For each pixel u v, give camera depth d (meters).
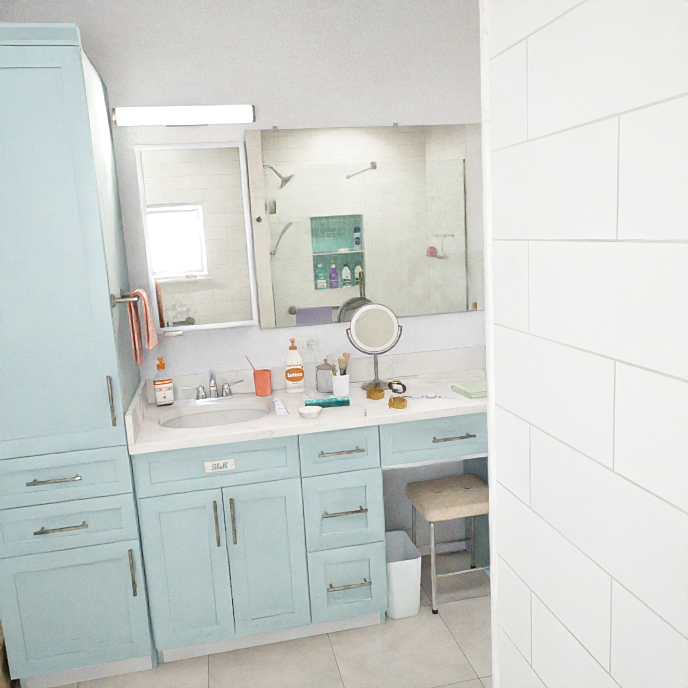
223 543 2.232
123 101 2.439
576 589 0.643
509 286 0.726
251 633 2.307
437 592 2.697
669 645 0.511
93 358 2.042
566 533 0.652
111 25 2.390
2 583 2.088
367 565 2.366
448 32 2.647
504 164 0.711
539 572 0.718
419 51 2.635
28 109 1.893
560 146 0.598
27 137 1.904
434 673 2.212
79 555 2.124
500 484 0.799
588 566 0.617
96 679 2.283
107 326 2.028
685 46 0.437
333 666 2.278
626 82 0.500
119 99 2.435
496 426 0.795
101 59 2.401
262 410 2.541
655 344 0.494
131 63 2.424
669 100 0.456
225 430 2.193
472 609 2.564
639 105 0.488
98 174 2.020
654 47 0.466
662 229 0.475
